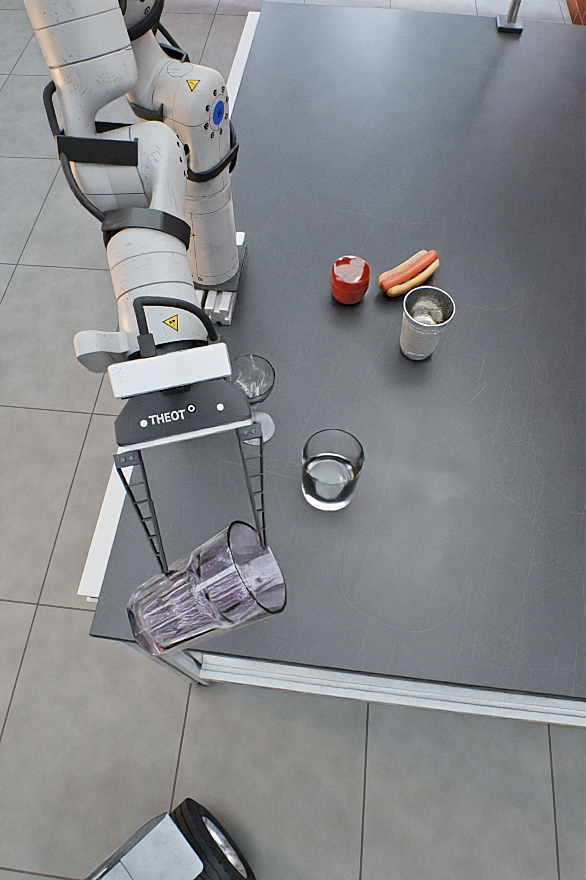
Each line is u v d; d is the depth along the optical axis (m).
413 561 0.794
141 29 0.570
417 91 1.285
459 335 0.969
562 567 0.788
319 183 1.144
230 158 0.793
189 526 0.819
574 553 0.797
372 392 0.919
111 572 0.790
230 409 0.509
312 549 0.803
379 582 0.781
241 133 1.218
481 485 0.845
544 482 0.846
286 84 1.299
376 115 1.244
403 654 0.738
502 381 0.927
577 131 1.220
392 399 0.913
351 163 1.171
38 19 0.423
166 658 0.986
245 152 1.189
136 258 0.488
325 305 1.000
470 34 1.396
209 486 0.847
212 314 0.961
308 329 0.977
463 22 1.422
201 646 0.745
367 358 0.949
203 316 0.480
